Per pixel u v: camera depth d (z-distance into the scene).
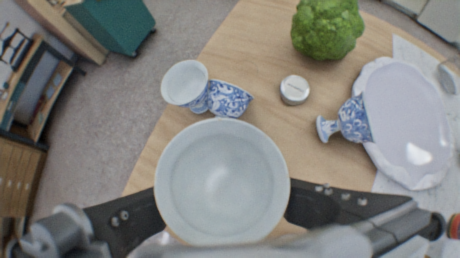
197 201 0.136
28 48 1.019
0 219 0.895
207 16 1.640
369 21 0.355
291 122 0.315
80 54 1.729
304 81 0.314
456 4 0.693
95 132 1.462
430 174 0.212
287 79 0.321
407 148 0.249
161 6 1.865
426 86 0.265
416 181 0.218
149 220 0.095
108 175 1.305
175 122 0.353
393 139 0.259
